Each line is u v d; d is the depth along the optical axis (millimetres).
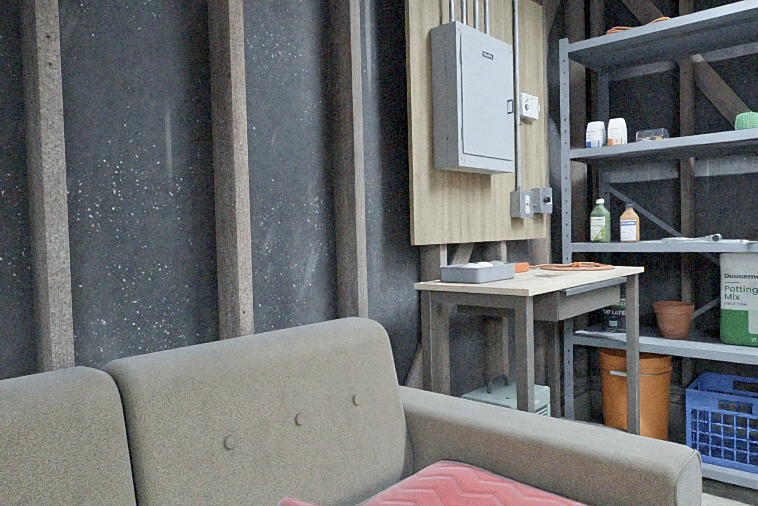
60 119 1063
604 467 1116
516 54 2266
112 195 1220
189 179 1353
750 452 2098
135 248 1256
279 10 1548
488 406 1434
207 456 1043
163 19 1303
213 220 1400
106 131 1209
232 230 1356
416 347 1997
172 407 1017
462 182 2017
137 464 970
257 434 1127
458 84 1821
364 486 1293
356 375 1353
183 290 1341
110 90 1215
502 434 1272
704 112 2611
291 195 1582
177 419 1018
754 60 2473
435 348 1810
